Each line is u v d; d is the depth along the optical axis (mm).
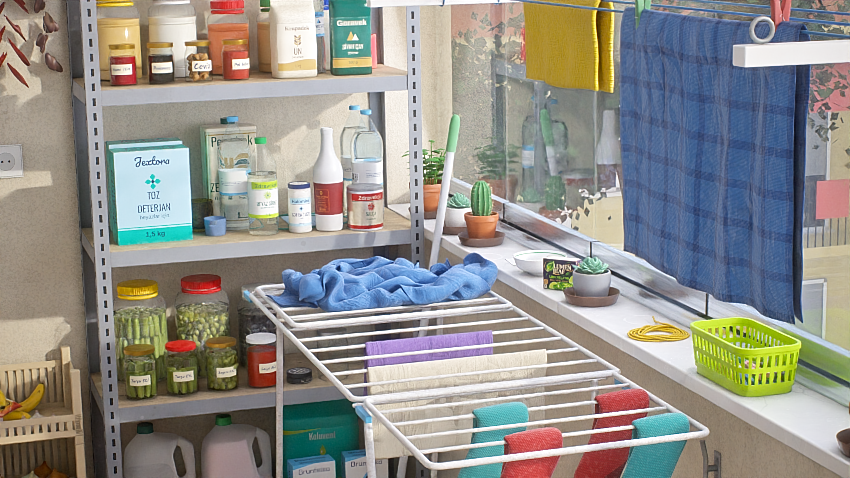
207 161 4594
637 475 2883
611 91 2445
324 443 4823
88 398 4754
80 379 4737
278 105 4771
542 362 3394
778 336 2971
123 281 4646
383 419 2951
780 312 1777
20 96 4549
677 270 2000
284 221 4690
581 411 3658
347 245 4496
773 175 1754
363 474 4706
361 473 4704
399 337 5009
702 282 1949
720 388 2943
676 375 3088
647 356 3206
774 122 1747
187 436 4863
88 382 4746
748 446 2921
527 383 3173
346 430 4835
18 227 4609
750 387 2879
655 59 2015
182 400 4441
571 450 2767
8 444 4683
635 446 2890
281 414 4074
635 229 2122
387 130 4883
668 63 1986
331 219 4513
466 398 3353
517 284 3873
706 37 1890
